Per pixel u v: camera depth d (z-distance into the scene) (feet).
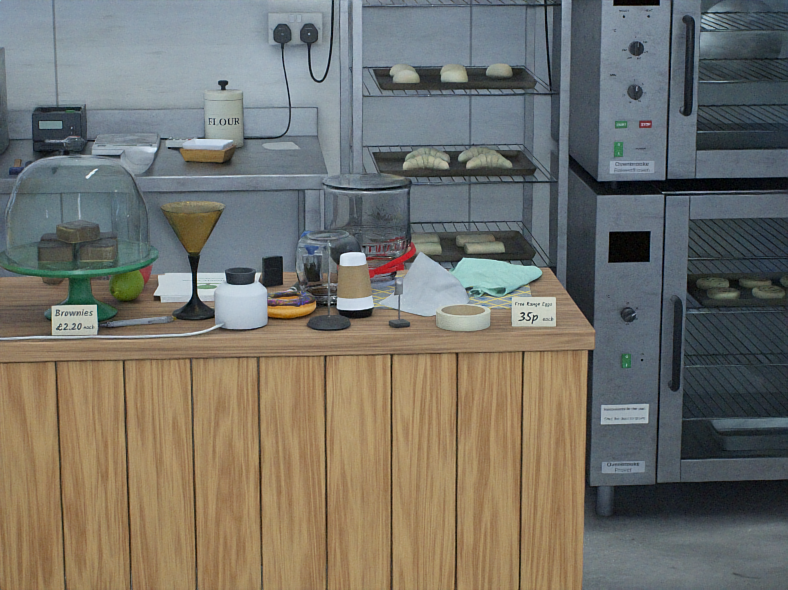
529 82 15.885
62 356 10.598
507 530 11.070
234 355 10.673
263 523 10.945
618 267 15.734
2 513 10.809
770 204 15.721
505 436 10.940
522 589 11.160
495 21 17.761
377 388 10.816
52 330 10.701
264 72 17.701
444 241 17.020
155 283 11.944
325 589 11.066
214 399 10.756
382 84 15.820
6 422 10.692
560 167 15.909
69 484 10.802
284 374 10.755
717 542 15.888
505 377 10.860
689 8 15.279
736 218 15.735
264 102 17.764
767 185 16.022
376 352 10.734
